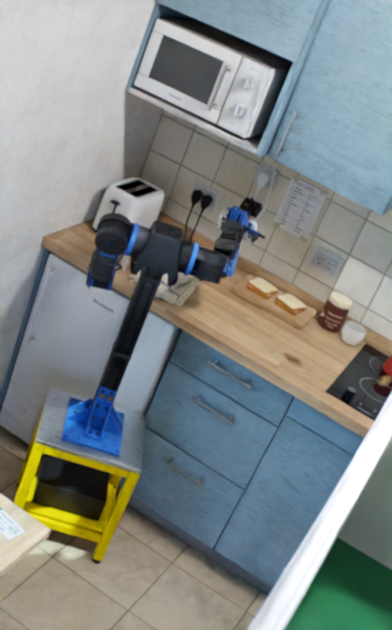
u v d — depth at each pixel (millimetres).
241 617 3036
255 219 3269
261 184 3211
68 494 2960
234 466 2997
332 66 2673
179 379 3005
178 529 3287
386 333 3181
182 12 2786
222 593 3112
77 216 3218
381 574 2167
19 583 2839
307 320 3152
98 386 2893
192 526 3166
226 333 2890
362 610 2024
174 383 3020
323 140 2765
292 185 3197
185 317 2891
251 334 2945
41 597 2818
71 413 2931
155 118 3347
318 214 3181
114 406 3145
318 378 2833
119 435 2925
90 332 3101
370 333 3197
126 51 2863
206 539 3152
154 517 3328
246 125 2822
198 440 3040
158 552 3196
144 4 2790
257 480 2966
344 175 2765
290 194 3212
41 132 2682
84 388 3190
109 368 2798
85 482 3018
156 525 3324
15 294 3116
